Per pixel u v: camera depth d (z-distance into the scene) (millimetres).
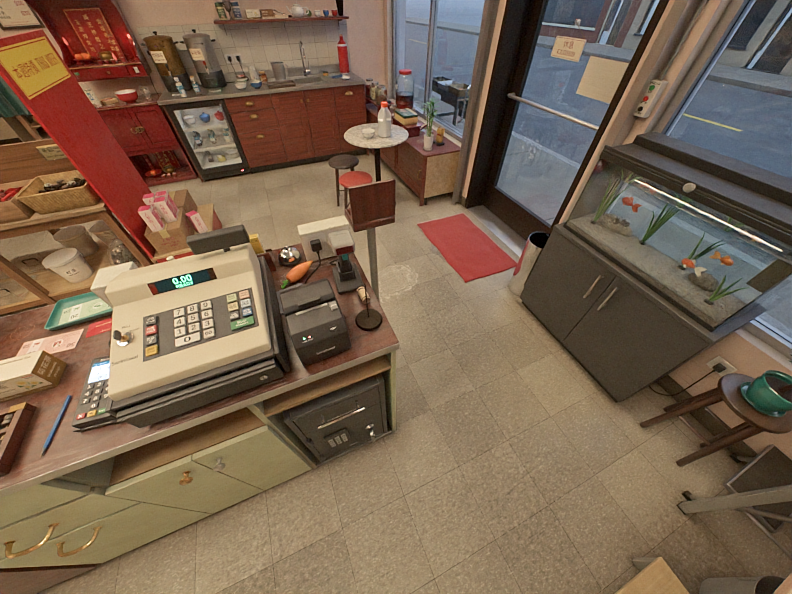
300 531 1235
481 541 1212
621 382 1501
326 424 974
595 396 1647
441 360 1809
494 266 2407
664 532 1226
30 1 2321
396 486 1350
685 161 1170
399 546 1202
